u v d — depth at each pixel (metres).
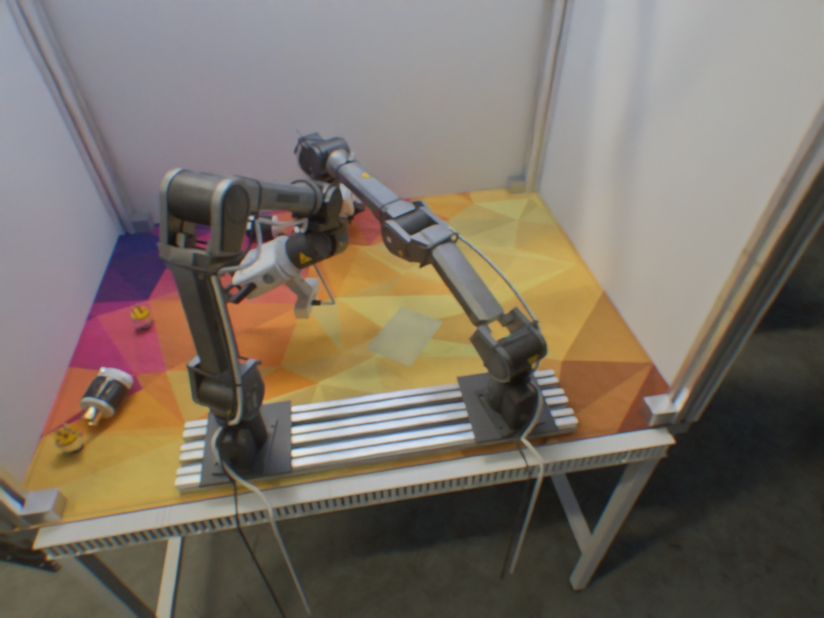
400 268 1.220
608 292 1.140
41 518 0.783
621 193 1.041
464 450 0.872
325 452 0.841
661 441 0.883
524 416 0.833
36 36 1.028
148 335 1.075
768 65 0.672
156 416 0.931
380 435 0.881
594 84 1.092
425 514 1.640
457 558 1.543
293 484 0.834
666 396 0.902
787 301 2.313
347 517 1.636
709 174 0.796
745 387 1.979
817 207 0.614
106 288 1.183
